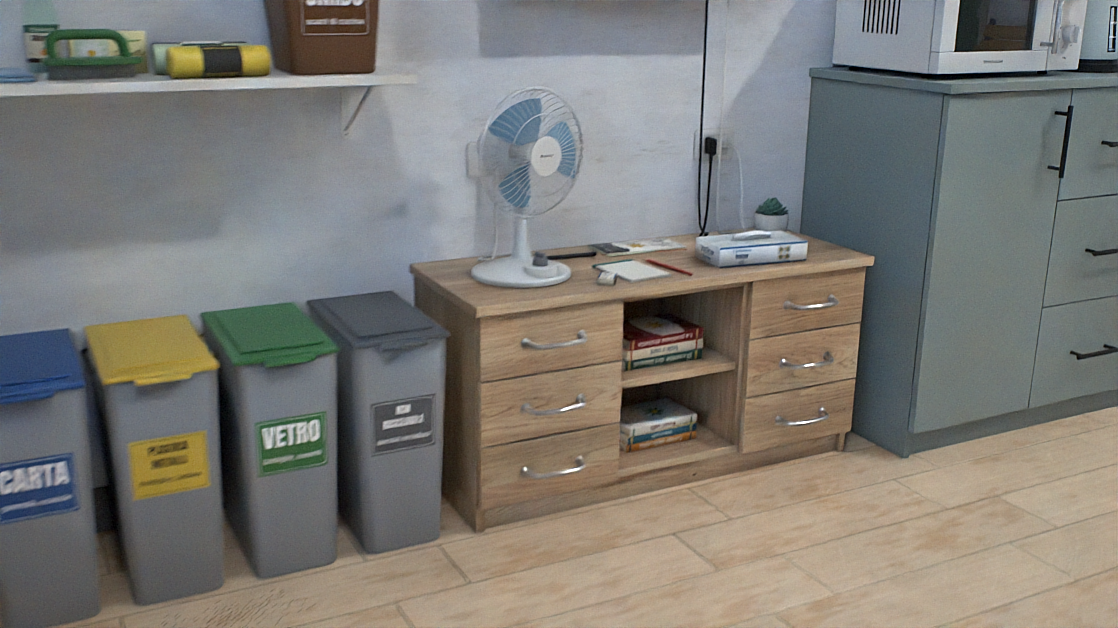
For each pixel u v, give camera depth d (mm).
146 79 1925
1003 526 2373
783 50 2779
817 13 2797
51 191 2092
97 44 1995
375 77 2065
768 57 2763
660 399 2685
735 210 2838
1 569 1886
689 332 2515
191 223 2225
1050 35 2610
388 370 2112
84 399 1878
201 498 2014
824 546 2278
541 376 2259
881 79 2604
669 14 2603
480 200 2503
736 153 2794
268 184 2275
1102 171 2737
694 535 2316
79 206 2121
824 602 2071
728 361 2528
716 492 2513
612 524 2358
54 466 1876
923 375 2631
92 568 1961
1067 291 2793
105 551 2220
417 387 2151
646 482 2497
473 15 2384
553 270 2292
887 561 2222
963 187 2532
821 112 2819
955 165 2502
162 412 1935
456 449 2359
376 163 2369
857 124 2708
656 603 2060
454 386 2325
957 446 2782
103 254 2163
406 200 2422
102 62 1898
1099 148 2710
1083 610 2056
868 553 2252
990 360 2726
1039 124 2593
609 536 2307
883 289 2695
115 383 1884
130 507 1958
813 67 2835
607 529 2336
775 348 2529
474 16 2385
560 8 2472
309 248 2349
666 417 2574
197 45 2006
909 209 2588
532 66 2477
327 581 2120
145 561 1999
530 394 2258
